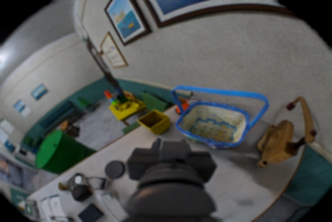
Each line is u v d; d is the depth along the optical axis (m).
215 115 0.347
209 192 0.206
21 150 1.172
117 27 0.462
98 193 0.253
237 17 0.109
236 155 0.270
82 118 2.808
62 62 1.765
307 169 0.159
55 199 0.198
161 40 0.397
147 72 0.789
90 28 0.734
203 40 0.271
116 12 0.294
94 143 1.758
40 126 2.169
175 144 0.135
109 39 0.703
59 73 1.905
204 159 0.126
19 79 1.023
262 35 0.117
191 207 0.050
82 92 2.685
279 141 0.154
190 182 0.086
